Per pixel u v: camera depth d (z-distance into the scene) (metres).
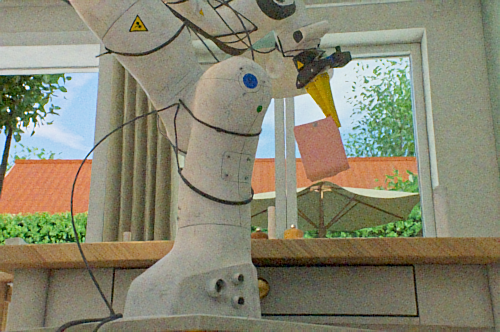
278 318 1.031
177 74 0.984
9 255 1.040
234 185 0.915
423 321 1.009
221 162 0.911
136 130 2.864
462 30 3.034
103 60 3.162
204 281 0.828
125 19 0.927
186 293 0.806
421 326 1.037
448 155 2.863
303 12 1.361
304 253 0.994
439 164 2.855
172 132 1.015
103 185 2.967
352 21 3.106
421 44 3.157
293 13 1.330
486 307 1.007
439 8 3.073
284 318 1.030
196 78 1.014
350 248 0.989
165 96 0.984
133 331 0.681
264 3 1.270
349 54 1.391
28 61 3.387
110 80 3.125
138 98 2.906
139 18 0.928
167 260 0.859
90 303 1.069
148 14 0.934
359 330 0.846
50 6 3.294
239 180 0.922
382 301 1.022
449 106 2.930
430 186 2.972
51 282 1.086
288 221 2.987
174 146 1.052
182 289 0.803
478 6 3.061
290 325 0.733
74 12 3.272
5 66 3.448
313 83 1.379
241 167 0.925
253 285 0.879
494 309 0.997
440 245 0.978
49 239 7.516
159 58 0.938
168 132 1.037
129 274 1.075
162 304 0.796
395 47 3.196
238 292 0.862
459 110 2.920
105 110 3.080
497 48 2.810
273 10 1.276
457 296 1.016
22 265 1.051
